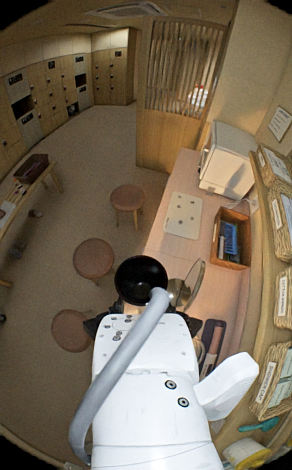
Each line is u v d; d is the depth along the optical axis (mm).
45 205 1627
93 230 1543
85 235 1508
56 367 859
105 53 1868
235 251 637
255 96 575
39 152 2149
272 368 147
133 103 3473
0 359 676
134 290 305
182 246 680
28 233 1432
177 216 746
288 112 399
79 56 1639
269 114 593
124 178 1921
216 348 449
